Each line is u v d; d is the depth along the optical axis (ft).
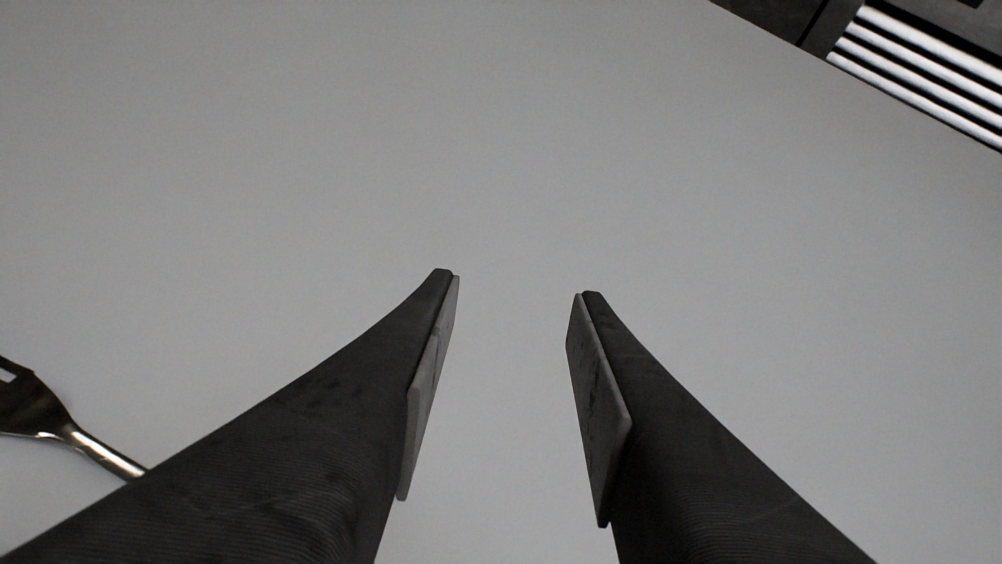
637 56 1.643
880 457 0.933
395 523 0.692
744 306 1.084
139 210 0.891
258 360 0.781
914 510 0.884
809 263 1.218
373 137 1.136
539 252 1.044
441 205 1.060
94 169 0.920
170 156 0.977
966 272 1.342
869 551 0.821
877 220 1.393
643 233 1.149
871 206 1.428
